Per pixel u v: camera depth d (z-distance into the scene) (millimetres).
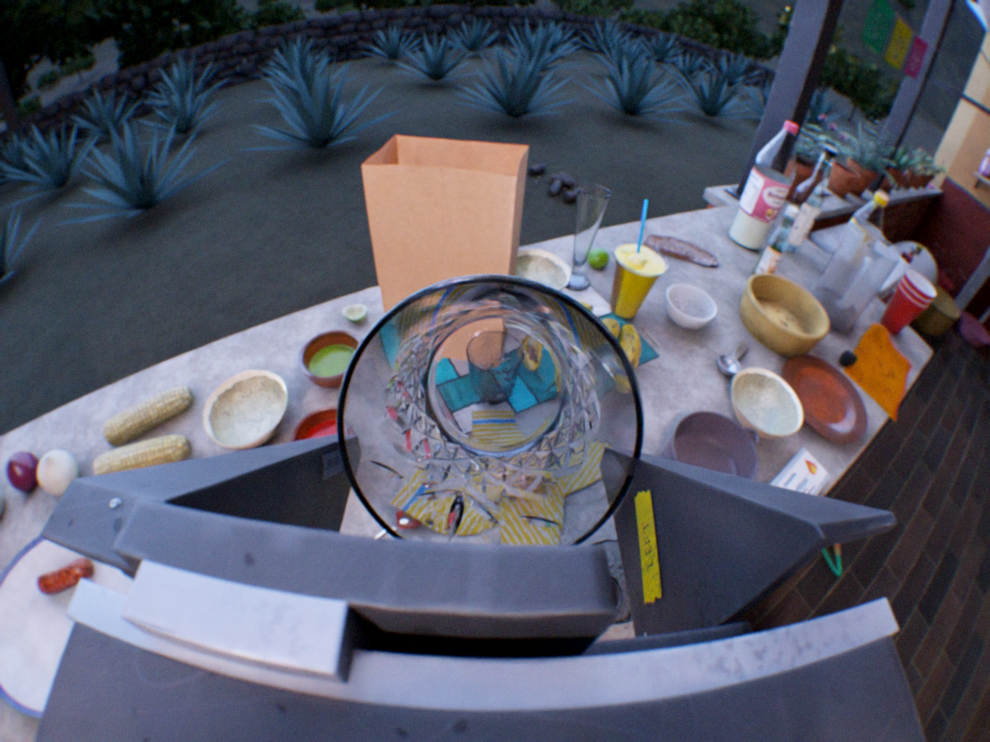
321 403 602
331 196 2831
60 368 1701
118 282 2188
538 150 3523
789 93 938
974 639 974
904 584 1207
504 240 505
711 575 72
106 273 2257
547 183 3067
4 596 312
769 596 1241
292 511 84
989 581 1132
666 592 89
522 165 498
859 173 1478
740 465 531
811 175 1198
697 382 666
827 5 686
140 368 1743
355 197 2818
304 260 2315
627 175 3310
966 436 1716
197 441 543
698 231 993
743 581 62
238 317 1995
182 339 1881
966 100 1007
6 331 1866
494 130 3831
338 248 2397
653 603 95
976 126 1847
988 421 1803
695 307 758
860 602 1187
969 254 2368
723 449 561
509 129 3875
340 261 2313
